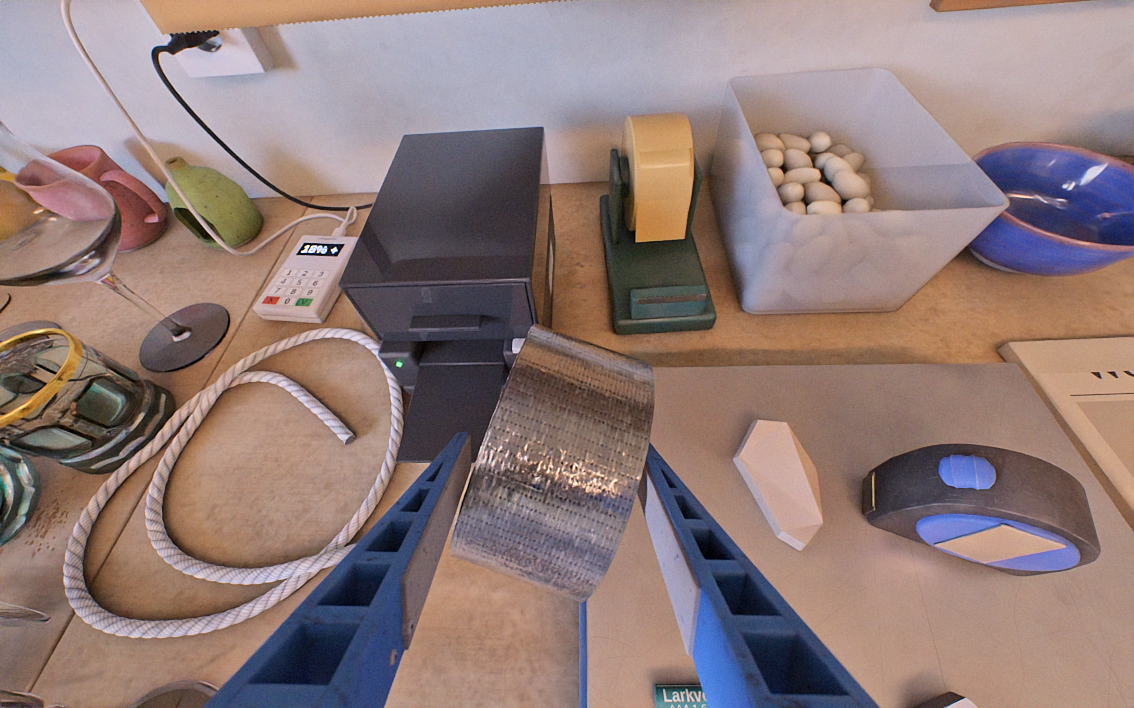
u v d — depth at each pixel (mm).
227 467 350
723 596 90
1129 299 374
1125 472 284
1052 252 341
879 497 229
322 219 531
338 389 385
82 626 291
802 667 74
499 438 127
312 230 520
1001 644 203
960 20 389
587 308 416
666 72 432
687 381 297
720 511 247
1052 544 175
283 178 550
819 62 420
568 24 401
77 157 491
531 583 144
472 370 319
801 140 435
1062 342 342
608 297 422
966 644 204
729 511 247
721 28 400
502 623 273
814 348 370
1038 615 209
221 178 477
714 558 101
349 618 75
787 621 77
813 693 71
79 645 284
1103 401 312
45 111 487
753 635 75
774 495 240
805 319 389
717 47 413
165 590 300
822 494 248
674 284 394
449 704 252
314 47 424
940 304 386
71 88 465
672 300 350
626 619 221
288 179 551
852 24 394
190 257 509
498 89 451
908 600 216
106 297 480
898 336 371
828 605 217
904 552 228
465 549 136
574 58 425
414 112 474
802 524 231
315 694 62
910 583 220
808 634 74
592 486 126
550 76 439
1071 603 210
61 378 298
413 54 426
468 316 290
